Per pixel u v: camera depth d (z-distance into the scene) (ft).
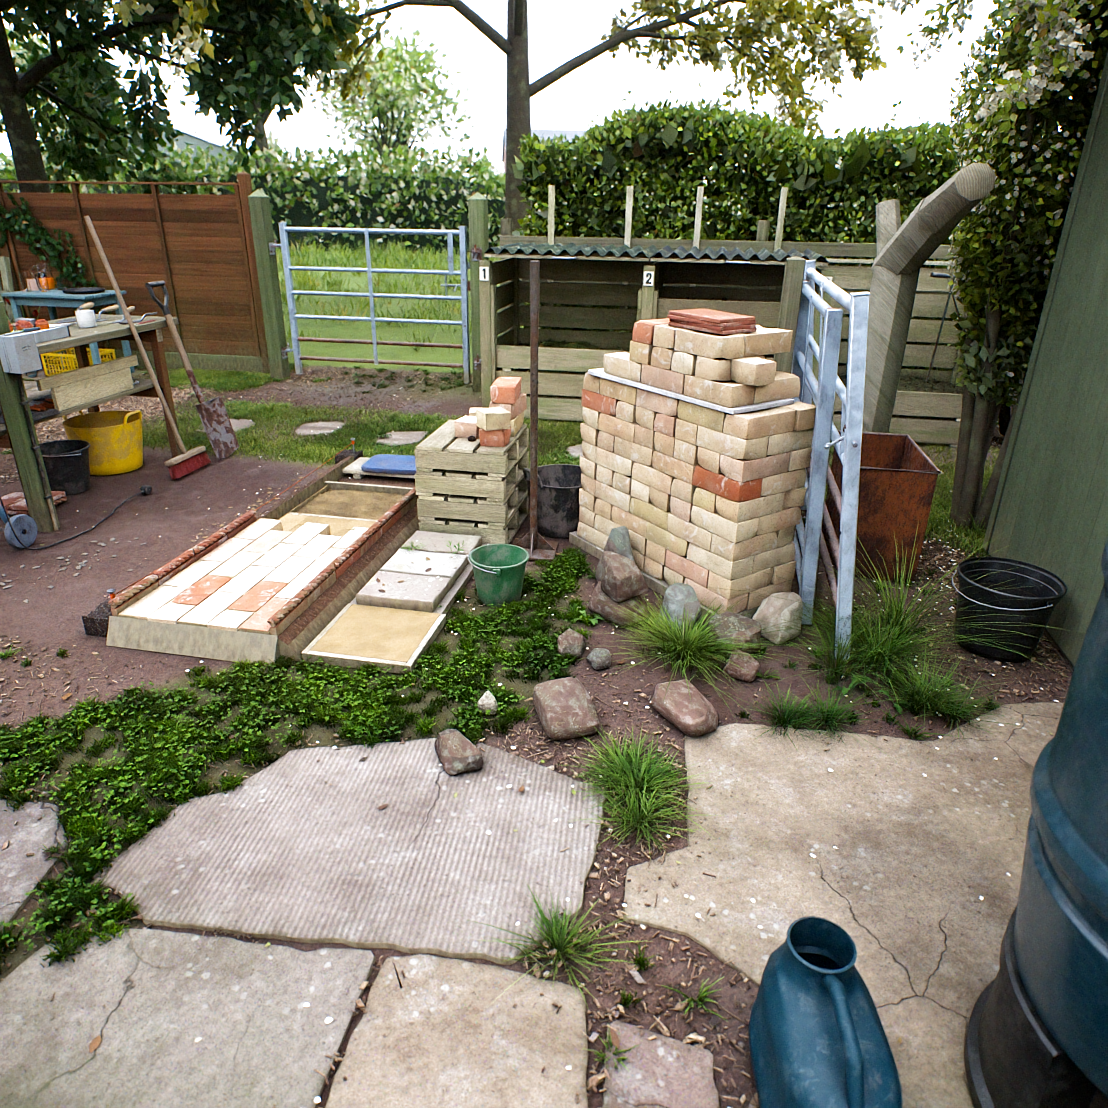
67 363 21.866
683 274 18.775
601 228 21.977
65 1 25.073
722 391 8.699
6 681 8.284
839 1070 3.991
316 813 6.524
